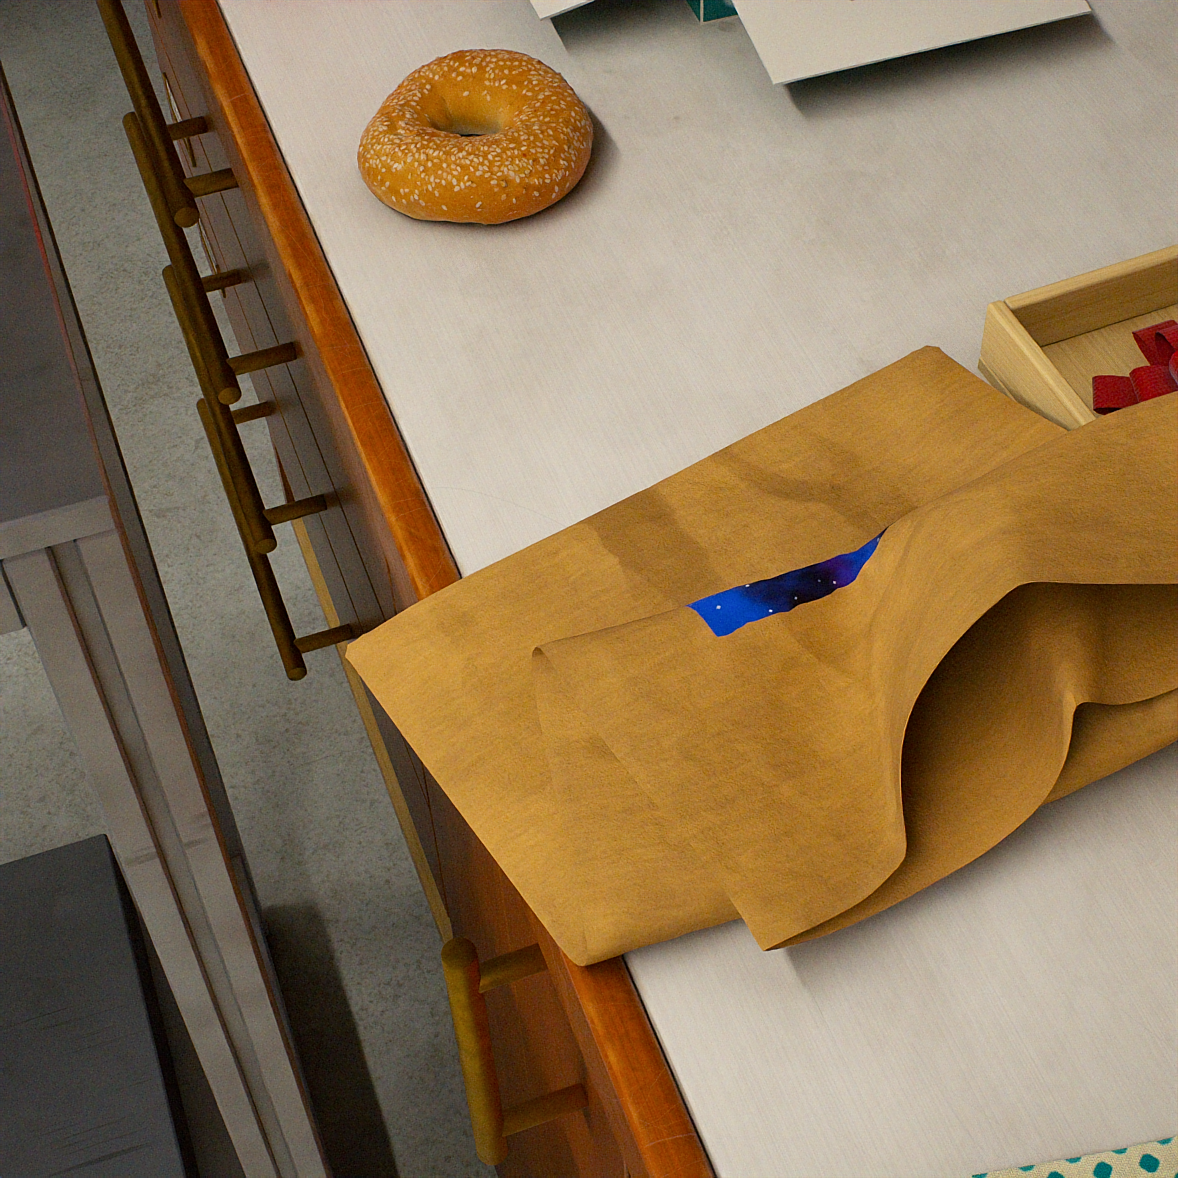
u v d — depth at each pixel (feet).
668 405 2.252
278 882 5.326
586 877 1.807
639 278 2.389
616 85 2.631
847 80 2.620
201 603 5.951
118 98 7.544
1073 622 1.849
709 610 1.990
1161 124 2.540
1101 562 1.786
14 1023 4.169
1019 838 1.874
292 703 5.703
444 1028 5.037
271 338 3.739
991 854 1.864
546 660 1.992
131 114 3.761
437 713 1.985
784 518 2.112
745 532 2.101
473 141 2.427
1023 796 1.835
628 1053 1.746
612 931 1.766
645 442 2.216
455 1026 2.250
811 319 2.333
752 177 2.501
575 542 2.117
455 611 2.054
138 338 6.696
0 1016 4.181
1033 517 1.859
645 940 1.774
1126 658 1.868
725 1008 1.772
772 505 2.131
